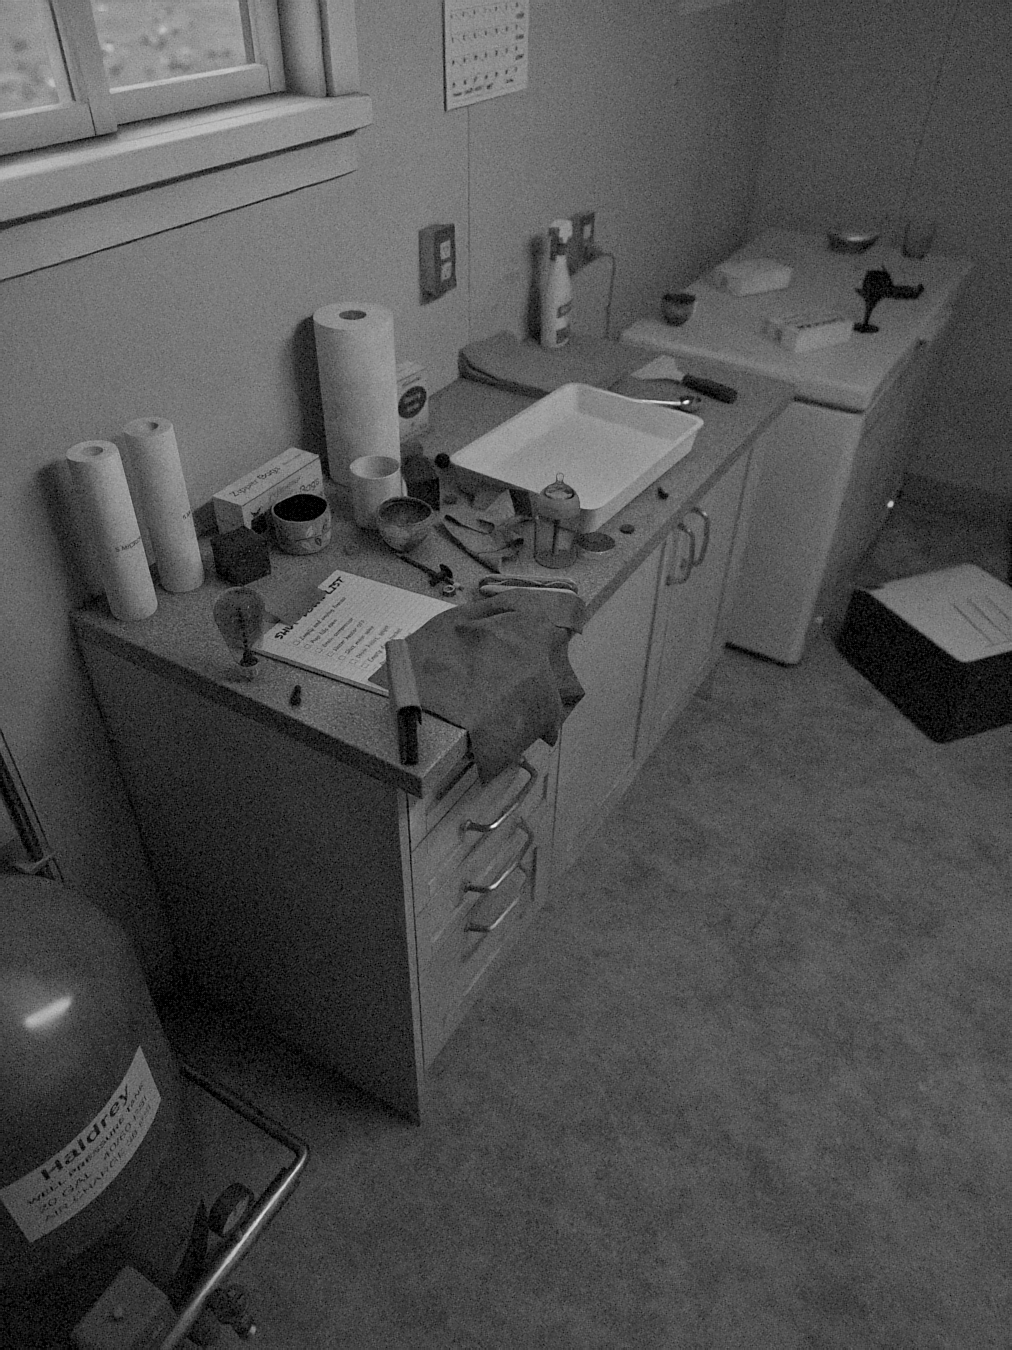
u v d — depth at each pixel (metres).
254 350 1.564
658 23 2.332
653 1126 1.784
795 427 2.389
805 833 2.332
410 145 1.719
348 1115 1.788
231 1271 1.406
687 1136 1.772
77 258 1.248
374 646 1.370
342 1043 1.757
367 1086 1.805
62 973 1.115
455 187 1.870
